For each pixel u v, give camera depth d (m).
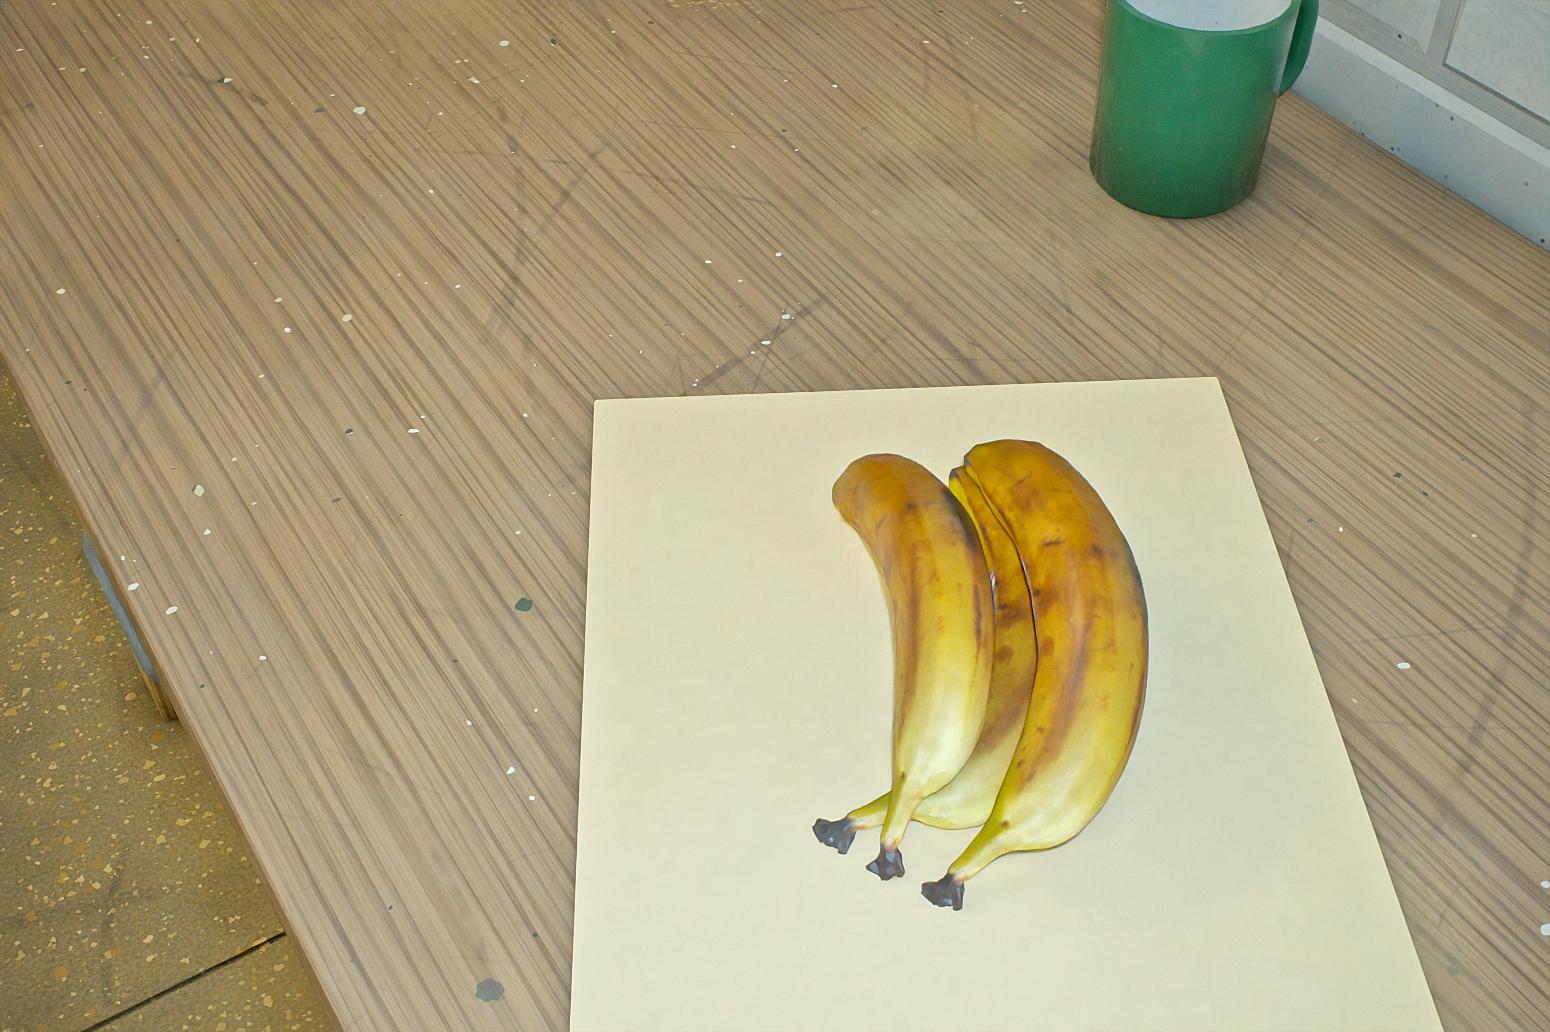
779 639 0.629
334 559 0.665
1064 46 0.921
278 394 0.732
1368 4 0.844
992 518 0.640
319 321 0.766
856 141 0.860
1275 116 0.871
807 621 0.635
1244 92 0.765
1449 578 0.651
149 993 1.551
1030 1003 0.527
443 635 0.637
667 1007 0.528
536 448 0.707
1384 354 0.742
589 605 0.643
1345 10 0.859
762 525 0.670
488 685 0.621
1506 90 0.792
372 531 0.675
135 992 1.551
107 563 0.670
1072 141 0.858
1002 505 0.609
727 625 0.635
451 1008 0.532
